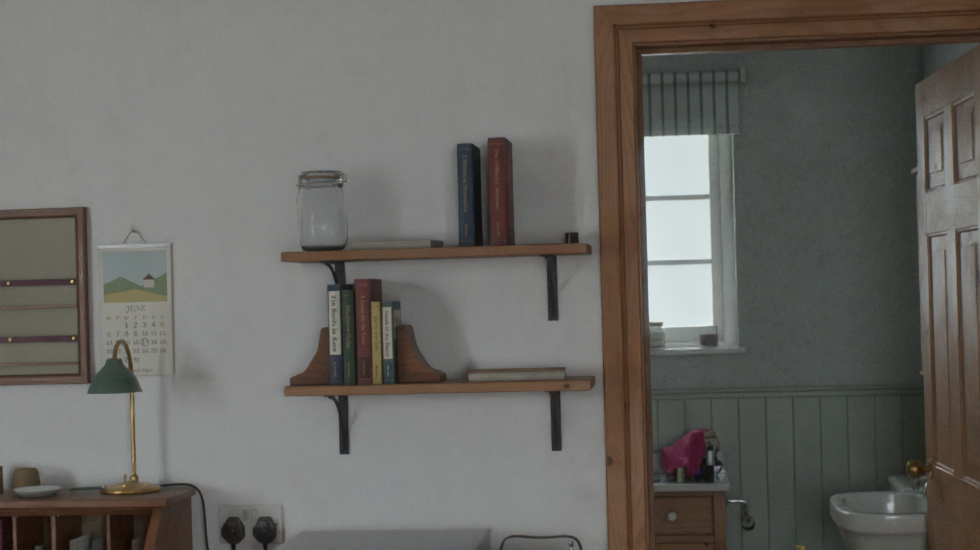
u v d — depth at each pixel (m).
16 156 4.014
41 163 4.007
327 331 3.792
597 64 3.852
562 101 3.882
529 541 3.882
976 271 4.054
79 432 3.993
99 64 3.994
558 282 3.880
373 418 3.921
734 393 6.218
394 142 3.921
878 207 6.188
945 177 4.355
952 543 4.387
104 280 3.982
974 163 4.054
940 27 3.785
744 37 3.830
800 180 6.218
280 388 3.944
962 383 4.246
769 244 6.228
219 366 3.960
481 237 3.849
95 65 3.995
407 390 3.712
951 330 4.334
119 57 3.989
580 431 3.872
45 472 4.001
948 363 4.400
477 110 3.901
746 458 6.218
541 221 3.885
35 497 3.783
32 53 4.011
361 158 3.928
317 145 3.939
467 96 3.904
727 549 6.222
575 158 3.878
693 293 6.415
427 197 3.912
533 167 3.887
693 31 3.841
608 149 3.848
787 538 6.201
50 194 4.004
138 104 3.984
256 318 3.951
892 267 6.182
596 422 3.869
